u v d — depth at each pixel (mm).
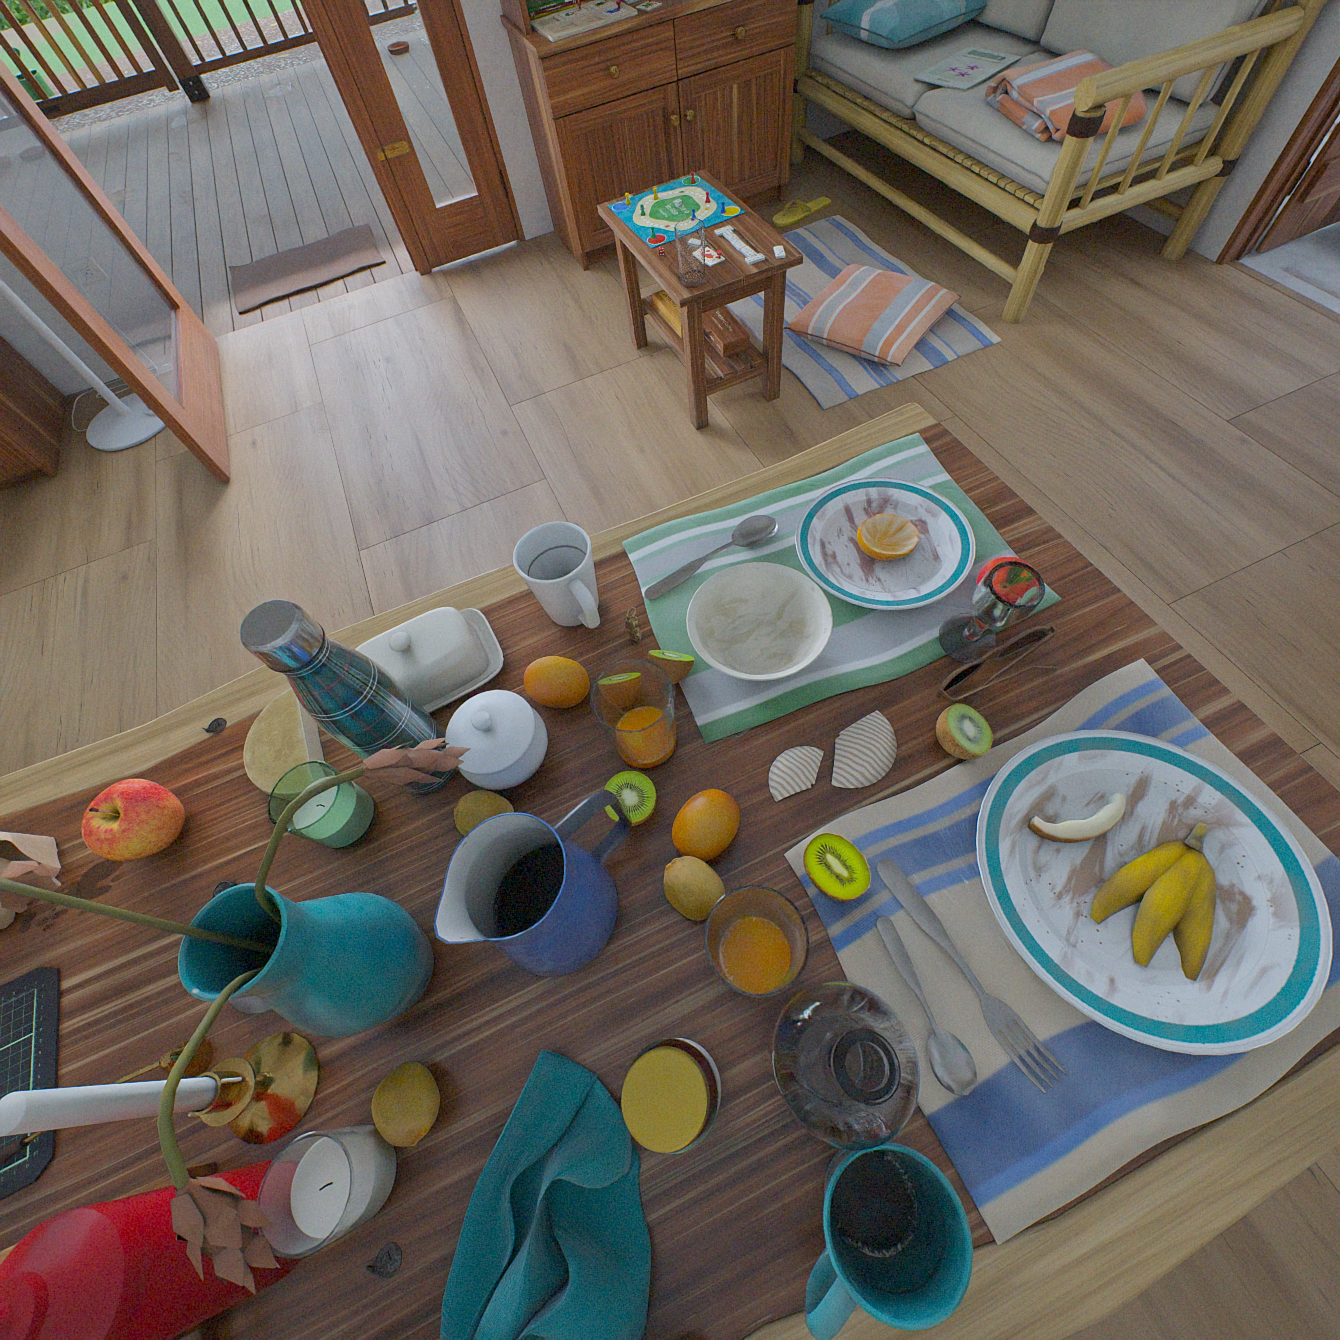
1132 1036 470
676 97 2214
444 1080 525
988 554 730
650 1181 477
